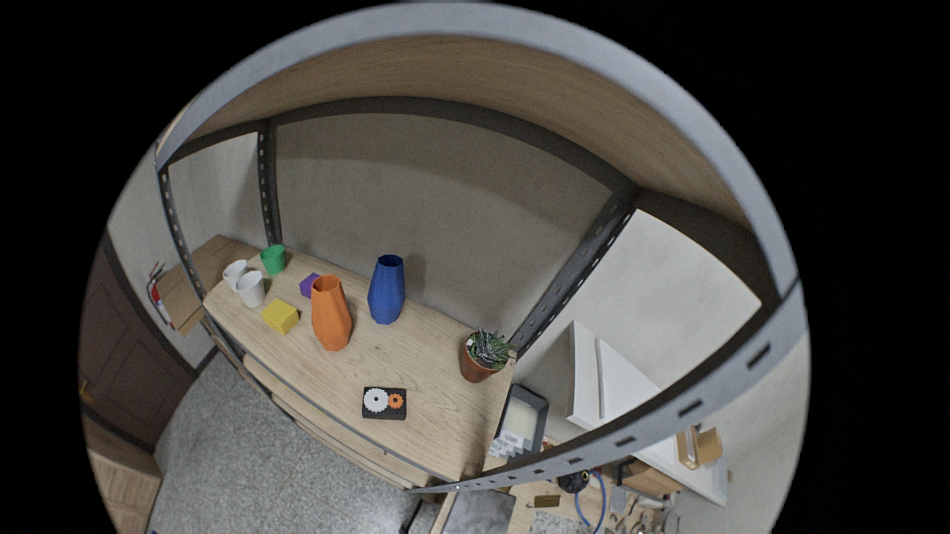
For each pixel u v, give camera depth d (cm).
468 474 36.1
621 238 26.1
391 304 43.3
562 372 54.9
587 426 29.3
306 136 26.5
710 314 22.4
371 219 42.9
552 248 34.1
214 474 89.5
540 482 67.9
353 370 41.0
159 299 52.0
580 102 5.8
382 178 34.2
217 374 127.1
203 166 29.3
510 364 52.1
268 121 19.8
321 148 29.5
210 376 123.3
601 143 11.7
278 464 115.3
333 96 14.9
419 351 47.3
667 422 7.8
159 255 43.1
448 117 20.5
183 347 93.0
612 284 33.0
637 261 27.1
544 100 8.3
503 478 23.8
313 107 19.0
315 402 36.1
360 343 44.6
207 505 74.0
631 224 23.3
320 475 122.0
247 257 57.4
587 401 30.8
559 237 32.0
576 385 31.9
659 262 24.5
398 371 43.5
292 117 20.4
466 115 19.5
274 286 46.5
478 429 41.3
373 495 125.7
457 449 38.2
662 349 35.1
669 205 11.0
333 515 110.4
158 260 43.9
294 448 125.3
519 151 23.1
